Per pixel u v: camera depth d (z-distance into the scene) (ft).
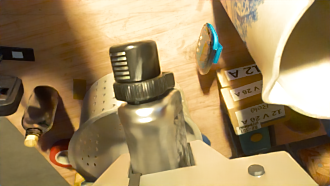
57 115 1.691
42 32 1.357
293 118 1.736
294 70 0.993
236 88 1.482
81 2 1.289
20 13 1.291
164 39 1.456
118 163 0.605
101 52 1.459
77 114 1.706
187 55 1.536
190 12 1.381
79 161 1.496
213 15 1.407
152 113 0.499
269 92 0.763
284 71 0.966
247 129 1.519
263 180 0.361
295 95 0.857
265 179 0.362
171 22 1.402
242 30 0.897
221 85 1.525
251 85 1.464
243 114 1.444
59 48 1.418
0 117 5.512
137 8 1.336
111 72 1.545
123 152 1.813
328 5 1.169
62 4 1.286
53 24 1.338
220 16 1.415
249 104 1.405
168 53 1.513
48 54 1.432
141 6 1.332
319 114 0.833
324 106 0.867
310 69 1.005
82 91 1.600
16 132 5.803
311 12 1.210
